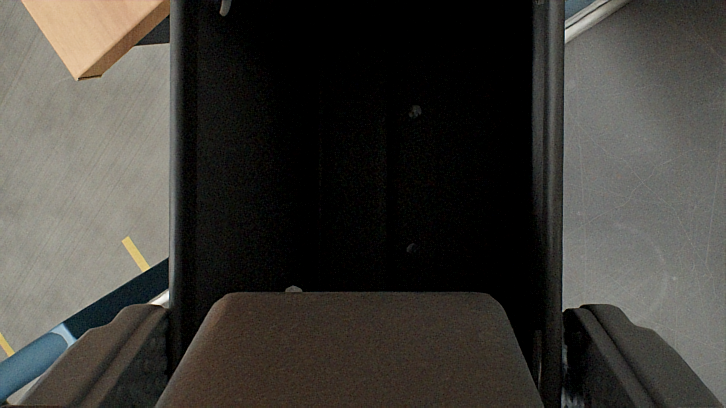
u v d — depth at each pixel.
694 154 0.376
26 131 1.593
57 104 1.547
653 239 0.395
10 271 1.724
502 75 0.248
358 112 0.257
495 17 0.214
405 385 0.054
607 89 0.381
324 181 0.259
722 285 0.390
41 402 0.103
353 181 0.257
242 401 0.052
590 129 0.389
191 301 0.139
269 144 0.199
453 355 0.058
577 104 0.387
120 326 0.127
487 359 0.058
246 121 0.178
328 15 0.213
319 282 0.260
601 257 0.406
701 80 0.366
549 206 0.122
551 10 0.122
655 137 0.380
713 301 0.394
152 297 0.599
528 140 0.194
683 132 0.375
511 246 0.248
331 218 0.259
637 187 0.390
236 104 0.171
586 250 0.408
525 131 0.205
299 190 0.233
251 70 0.182
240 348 0.060
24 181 1.634
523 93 0.215
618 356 0.116
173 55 0.133
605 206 0.398
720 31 0.357
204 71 0.151
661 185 0.386
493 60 0.249
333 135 0.258
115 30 0.453
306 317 0.066
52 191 1.617
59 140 1.572
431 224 0.251
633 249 0.400
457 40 0.245
